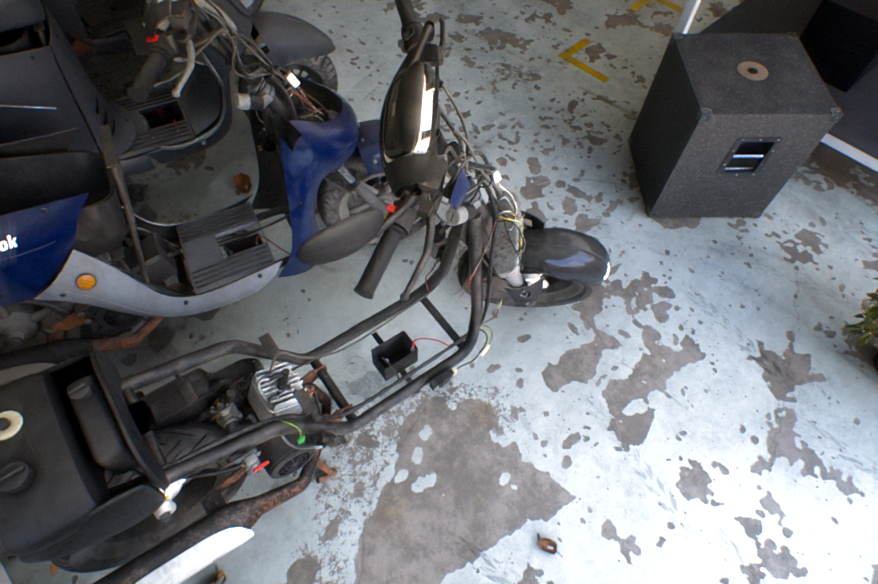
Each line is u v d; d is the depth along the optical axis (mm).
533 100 2696
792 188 2411
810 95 1907
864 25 2210
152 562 1299
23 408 1051
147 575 1279
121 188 1471
